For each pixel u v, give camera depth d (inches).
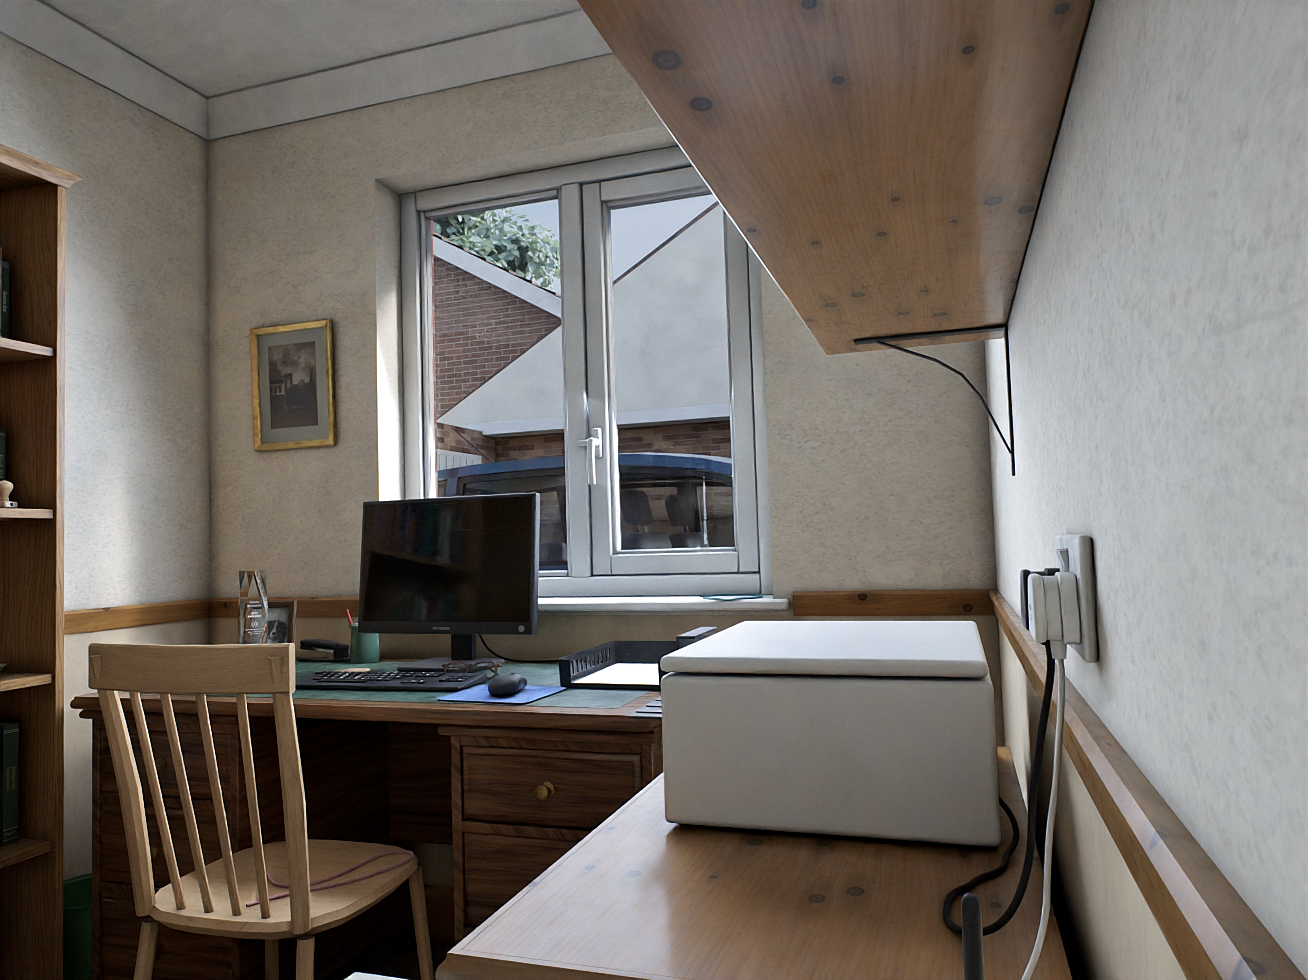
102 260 93.29
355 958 89.98
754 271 90.26
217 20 88.88
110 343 93.73
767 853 36.38
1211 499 12.67
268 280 103.81
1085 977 29.04
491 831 64.47
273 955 71.14
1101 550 22.21
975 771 35.82
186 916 57.21
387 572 87.79
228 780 72.21
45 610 75.53
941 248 36.17
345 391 99.79
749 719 38.81
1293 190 9.25
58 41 88.47
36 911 74.51
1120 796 17.47
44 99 88.00
